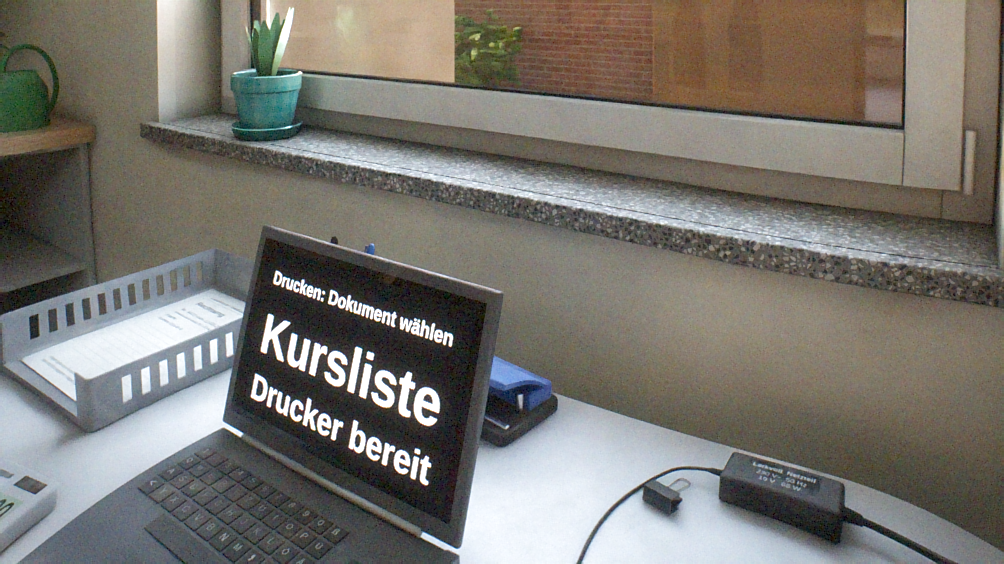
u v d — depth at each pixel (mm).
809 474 629
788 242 775
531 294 975
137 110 1520
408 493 579
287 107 1326
